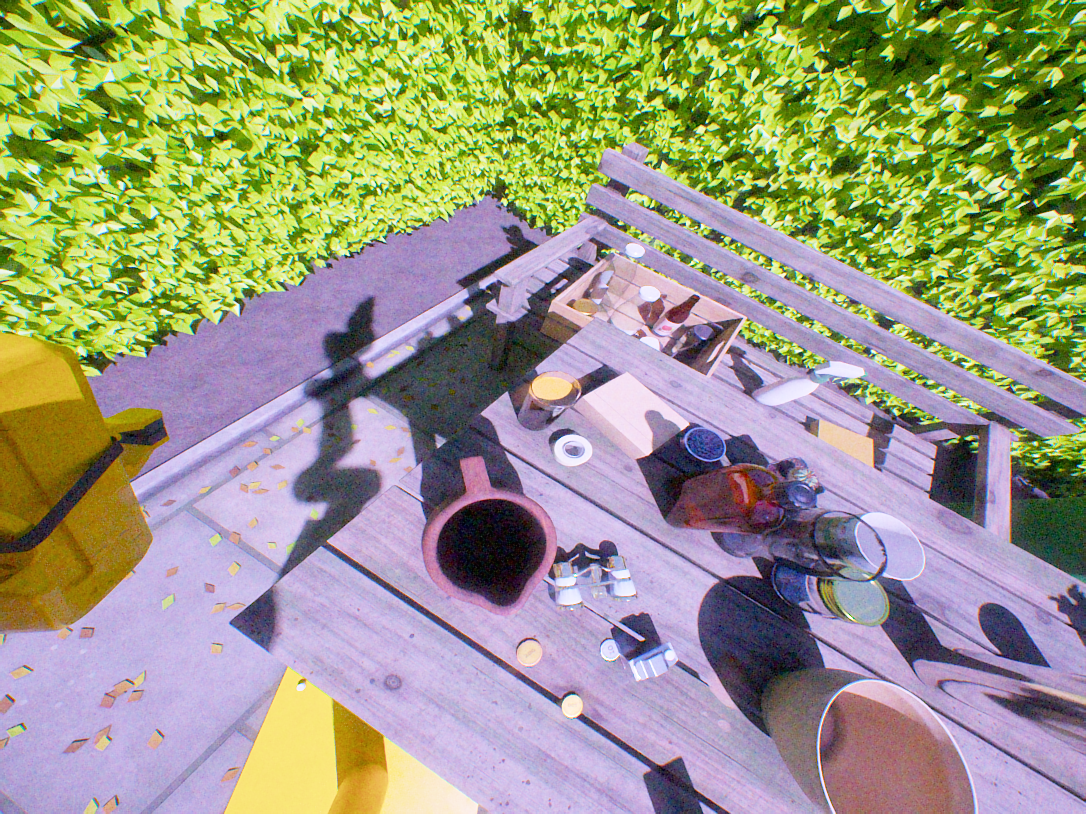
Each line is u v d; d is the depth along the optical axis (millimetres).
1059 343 1131
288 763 770
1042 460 1463
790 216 1199
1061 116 798
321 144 1075
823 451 608
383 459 1140
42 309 885
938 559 546
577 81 1214
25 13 602
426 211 1576
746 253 1423
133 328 1042
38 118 684
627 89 1162
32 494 159
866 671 445
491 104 1428
